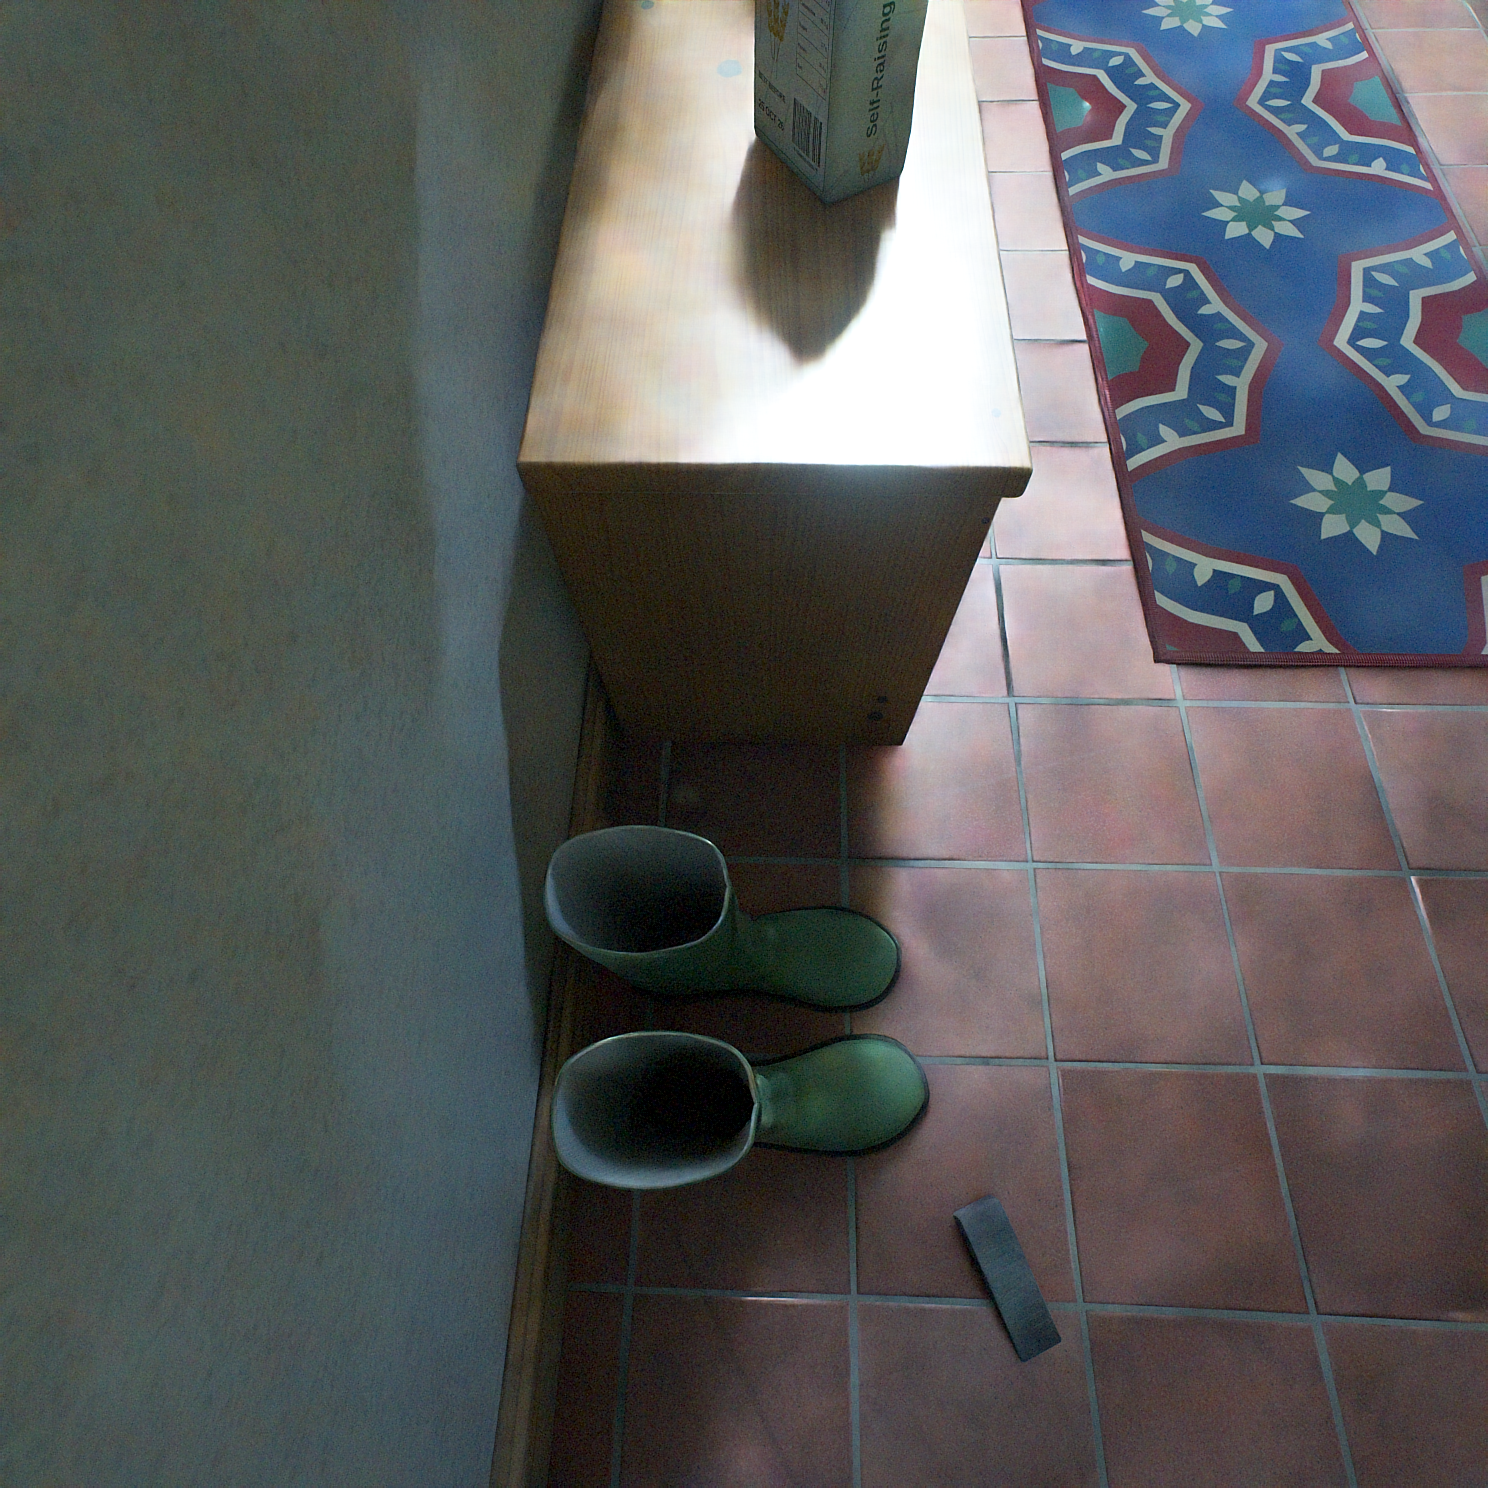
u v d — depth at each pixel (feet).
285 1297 1.046
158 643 0.807
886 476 1.683
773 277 1.910
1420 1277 2.336
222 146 0.892
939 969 2.716
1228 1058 2.582
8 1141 0.659
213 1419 0.915
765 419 1.724
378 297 1.242
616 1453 2.203
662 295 1.891
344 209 1.141
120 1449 0.784
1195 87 4.715
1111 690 3.138
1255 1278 2.339
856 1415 2.228
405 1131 1.389
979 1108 2.537
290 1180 1.050
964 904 2.805
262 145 0.960
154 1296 0.821
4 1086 0.654
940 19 2.349
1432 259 4.075
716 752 3.059
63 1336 0.716
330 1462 1.169
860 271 1.914
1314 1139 2.485
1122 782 2.978
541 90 2.075
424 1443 1.499
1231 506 3.468
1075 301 4.036
